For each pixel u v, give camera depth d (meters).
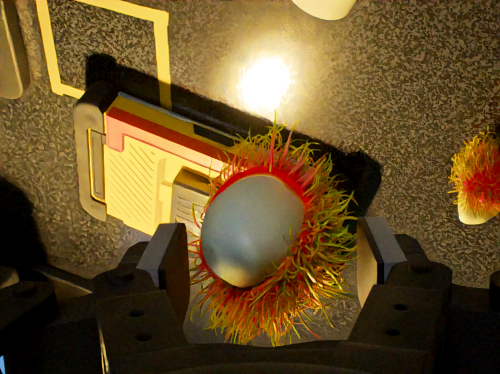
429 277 0.138
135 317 0.114
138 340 0.107
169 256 0.159
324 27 0.439
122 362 0.094
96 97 0.530
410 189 0.507
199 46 0.489
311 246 0.172
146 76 0.529
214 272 0.180
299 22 0.444
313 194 0.211
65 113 0.597
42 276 0.793
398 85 0.448
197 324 0.763
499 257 0.520
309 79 0.472
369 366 0.090
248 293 0.175
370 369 0.089
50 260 0.789
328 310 0.651
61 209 0.706
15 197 0.724
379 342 0.102
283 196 0.182
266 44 0.466
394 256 0.153
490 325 0.133
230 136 0.532
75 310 0.142
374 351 0.094
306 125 0.502
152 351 0.098
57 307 0.141
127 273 0.143
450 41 0.413
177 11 0.475
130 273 0.143
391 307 0.113
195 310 0.744
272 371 0.054
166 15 0.481
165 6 0.476
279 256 0.171
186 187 0.542
